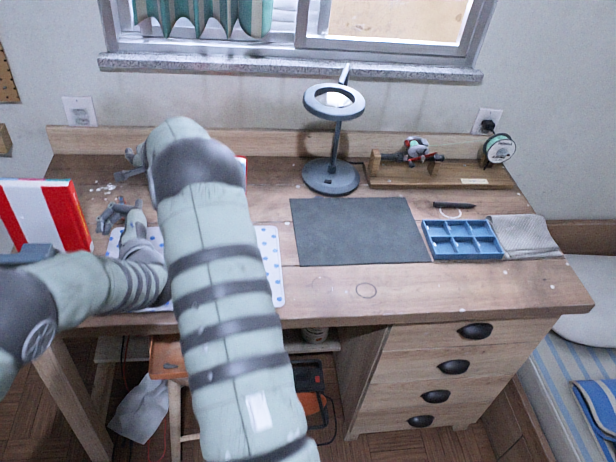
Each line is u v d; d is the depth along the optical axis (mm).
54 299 496
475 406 1612
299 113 1390
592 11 1277
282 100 1354
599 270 1714
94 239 1143
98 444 1482
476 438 1790
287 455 400
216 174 485
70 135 1322
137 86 1269
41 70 1204
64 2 1099
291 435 408
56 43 1162
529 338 1323
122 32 1222
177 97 1306
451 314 1109
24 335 437
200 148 489
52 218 1019
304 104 1002
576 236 1882
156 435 1674
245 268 456
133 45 1207
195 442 1671
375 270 1169
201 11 1026
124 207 954
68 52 1182
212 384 412
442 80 1372
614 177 1743
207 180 480
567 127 1550
